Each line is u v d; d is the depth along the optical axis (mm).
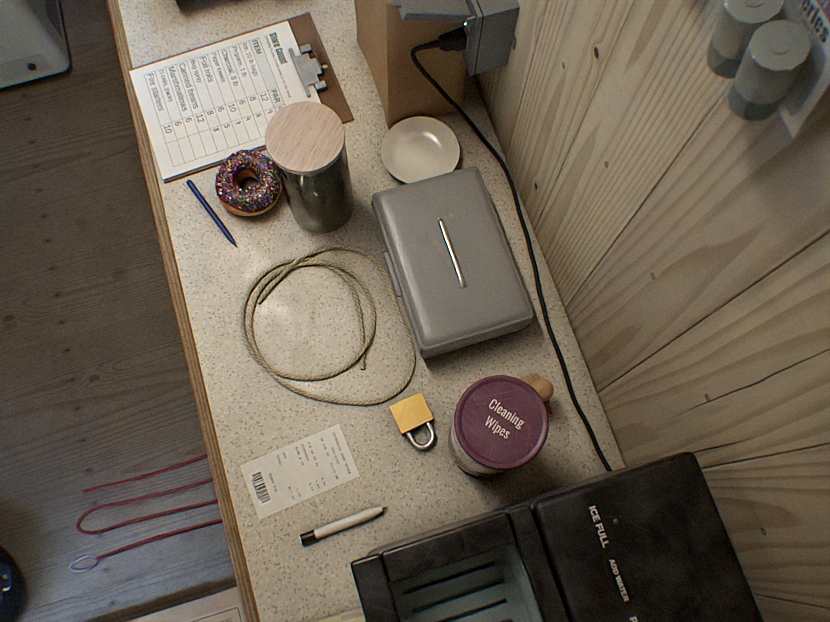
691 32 541
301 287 1050
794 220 488
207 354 1019
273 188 1050
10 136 2147
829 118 428
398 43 938
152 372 1937
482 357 1021
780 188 493
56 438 1883
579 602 631
